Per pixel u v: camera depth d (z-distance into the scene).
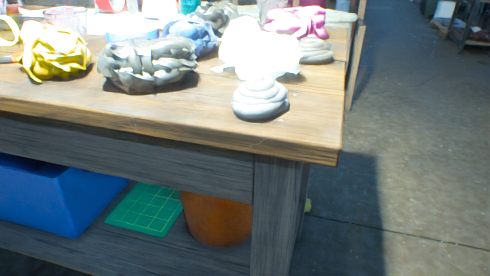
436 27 4.764
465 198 1.539
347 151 1.877
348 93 2.270
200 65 0.649
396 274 1.177
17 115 0.598
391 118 2.244
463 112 2.346
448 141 1.990
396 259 1.234
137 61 0.498
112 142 0.563
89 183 1.029
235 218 0.923
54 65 0.549
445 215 1.439
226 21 0.842
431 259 1.235
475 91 2.695
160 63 0.512
